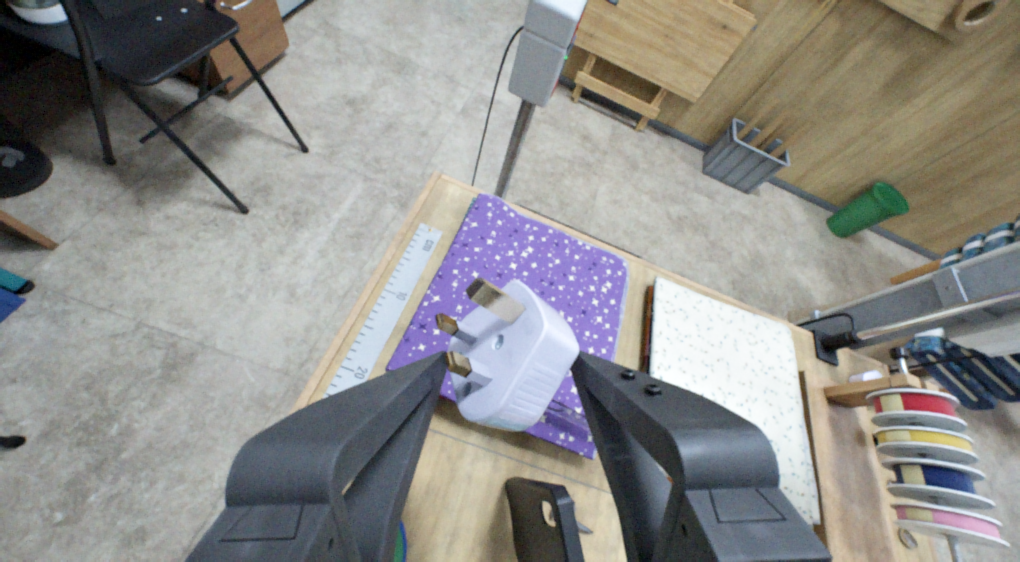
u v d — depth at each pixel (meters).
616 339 0.447
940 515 0.358
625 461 0.103
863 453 0.490
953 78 1.560
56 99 1.227
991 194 1.909
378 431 0.083
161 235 1.127
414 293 0.433
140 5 0.730
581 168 1.806
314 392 0.360
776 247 1.957
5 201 1.051
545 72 0.626
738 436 0.069
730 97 1.878
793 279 1.877
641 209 1.794
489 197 0.480
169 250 1.114
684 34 1.634
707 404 0.082
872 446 0.499
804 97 1.782
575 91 1.980
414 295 0.432
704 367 0.467
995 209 1.967
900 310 0.538
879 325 0.558
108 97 1.281
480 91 1.855
